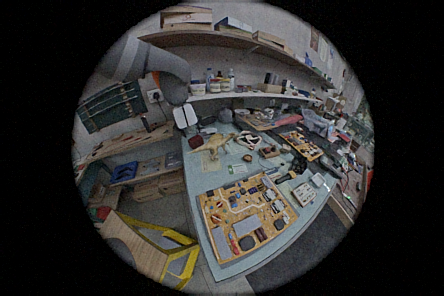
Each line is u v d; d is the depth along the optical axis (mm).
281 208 256
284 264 434
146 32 225
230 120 747
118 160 674
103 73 94
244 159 441
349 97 1692
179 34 261
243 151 520
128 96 452
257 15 350
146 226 414
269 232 212
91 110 330
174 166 757
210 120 718
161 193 959
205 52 492
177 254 234
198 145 527
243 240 195
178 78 266
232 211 271
